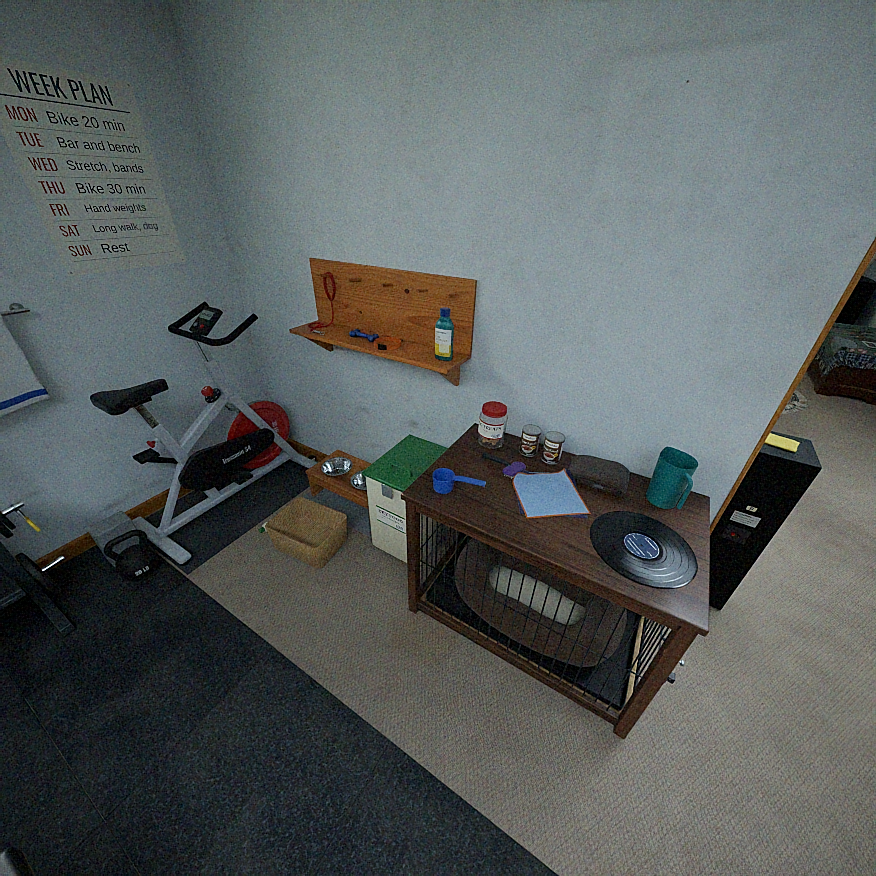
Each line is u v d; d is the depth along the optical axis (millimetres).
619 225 1164
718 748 1321
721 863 1093
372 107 1391
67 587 1793
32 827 1125
